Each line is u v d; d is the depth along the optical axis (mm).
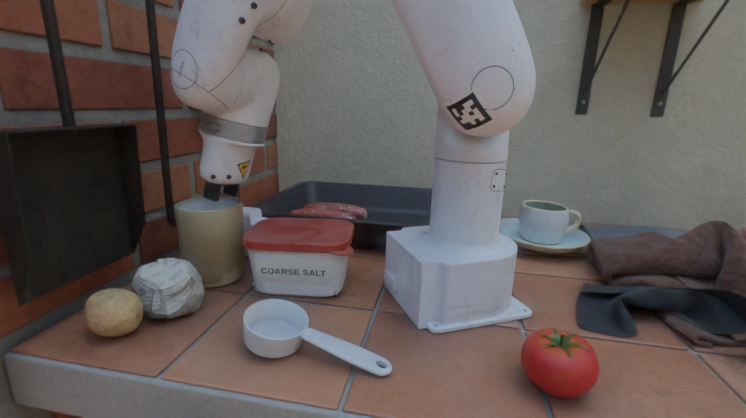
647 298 424
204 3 359
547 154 801
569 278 539
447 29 282
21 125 364
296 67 860
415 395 315
